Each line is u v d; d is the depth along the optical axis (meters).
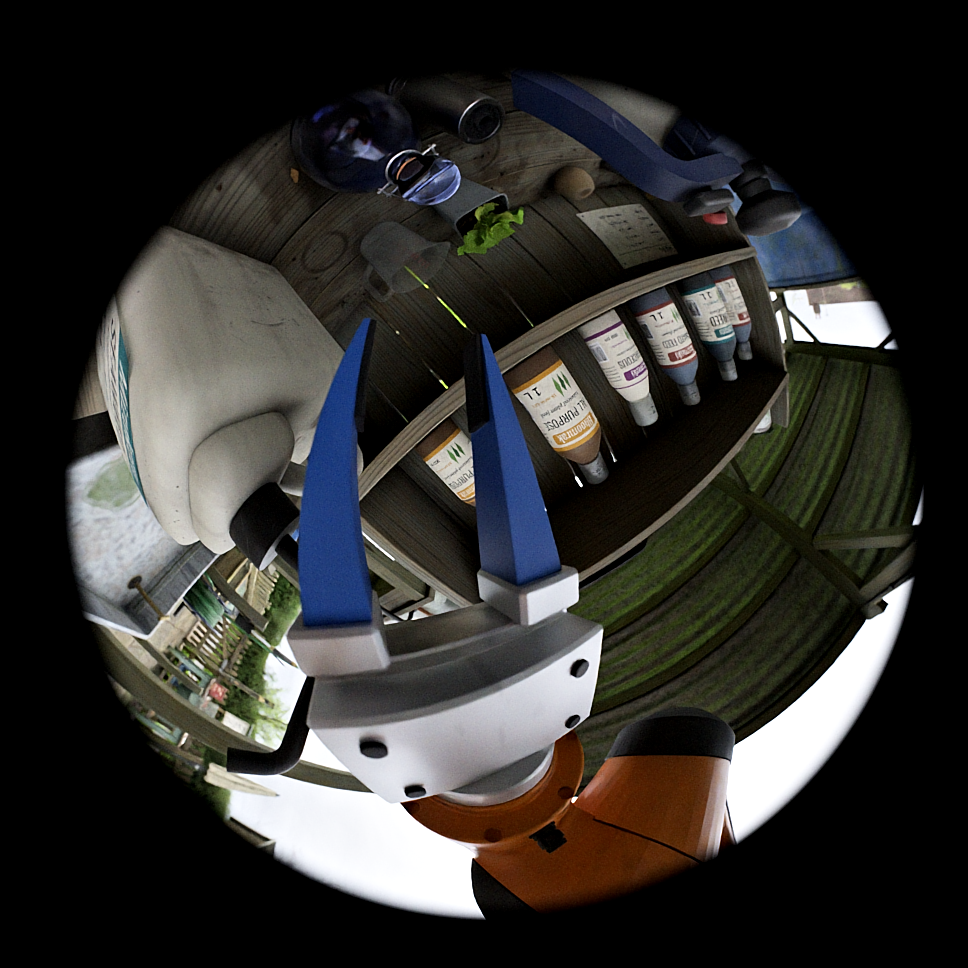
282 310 0.073
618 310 0.310
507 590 0.055
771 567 0.391
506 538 0.056
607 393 0.396
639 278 0.138
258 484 0.067
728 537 0.639
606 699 0.609
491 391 0.058
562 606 0.055
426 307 0.306
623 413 0.415
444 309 0.312
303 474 0.113
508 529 0.055
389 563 0.539
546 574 0.057
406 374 0.364
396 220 0.127
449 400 0.206
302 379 0.086
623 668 0.689
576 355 0.361
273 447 0.071
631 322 0.322
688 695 0.372
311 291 0.156
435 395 0.387
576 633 0.051
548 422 0.298
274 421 0.072
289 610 2.828
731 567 0.583
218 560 0.856
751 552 0.517
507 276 0.284
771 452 0.583
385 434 0.413
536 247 0.248
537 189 0.135
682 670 0.454
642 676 0.593
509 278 0.286
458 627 0.054
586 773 0.333
